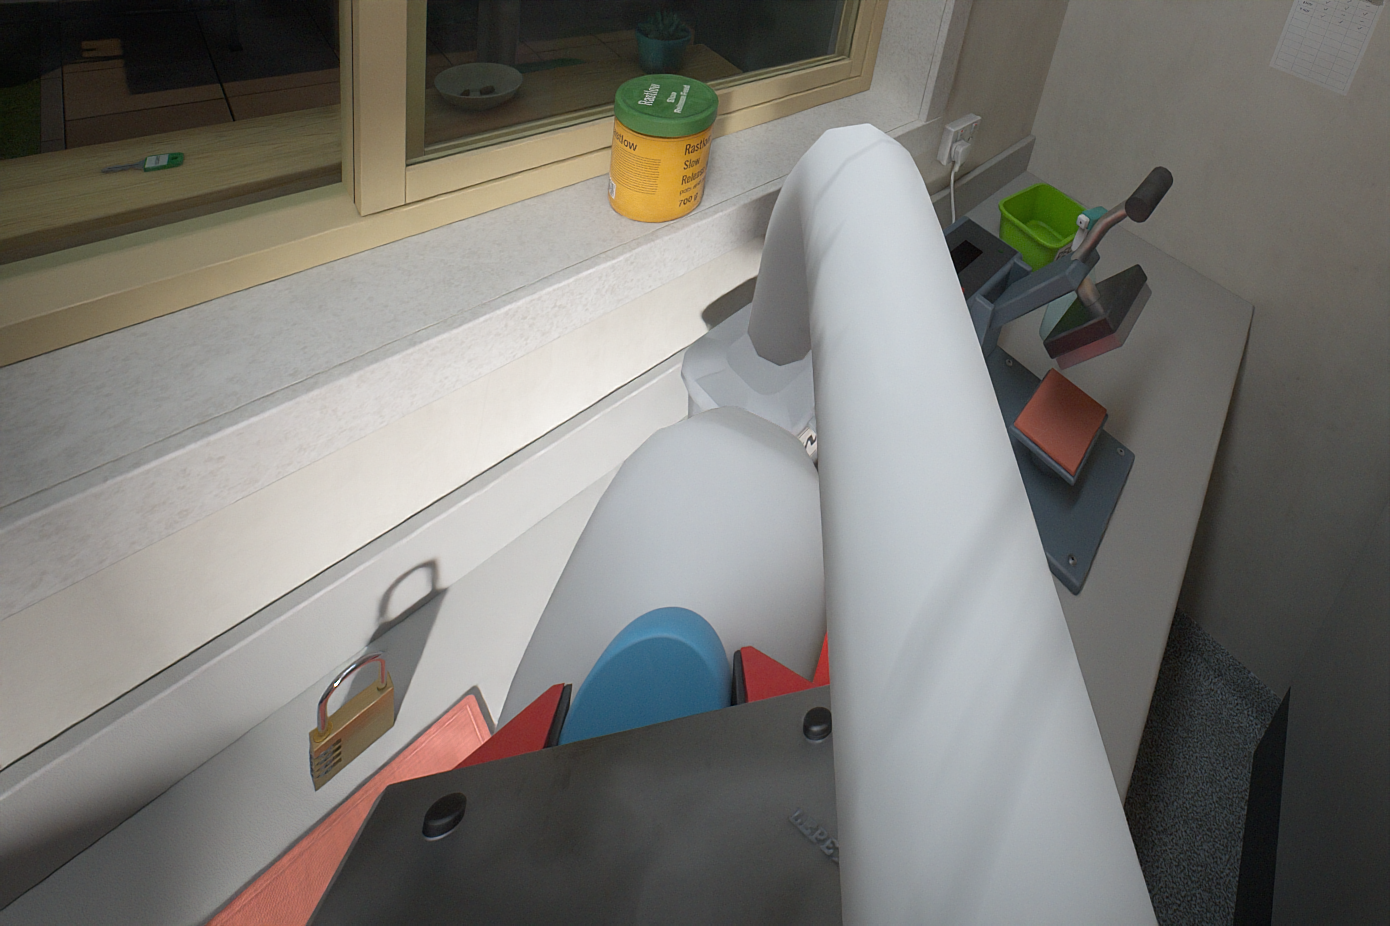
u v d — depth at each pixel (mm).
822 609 203
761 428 302
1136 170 1532
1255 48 1355
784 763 116
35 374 433
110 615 425
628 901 93
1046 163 1678
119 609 428
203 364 465
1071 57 1612
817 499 220
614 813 106
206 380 456
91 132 2219
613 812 106
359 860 98
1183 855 1225
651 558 185
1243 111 1379
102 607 420
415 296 560
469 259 611
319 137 701
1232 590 1469
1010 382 1001
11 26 2636
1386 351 1254
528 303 589
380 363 498
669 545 188
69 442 403
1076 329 772
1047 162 1676
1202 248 1452
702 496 202
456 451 598
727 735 122
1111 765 617
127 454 405
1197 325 1279
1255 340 1398
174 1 3112
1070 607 739
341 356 495
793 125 1008
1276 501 1397
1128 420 1013
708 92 770
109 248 495
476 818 105
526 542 667
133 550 410
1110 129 1564
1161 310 1295
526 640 597
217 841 457
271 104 2586
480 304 569
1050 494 843
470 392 590
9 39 2559
